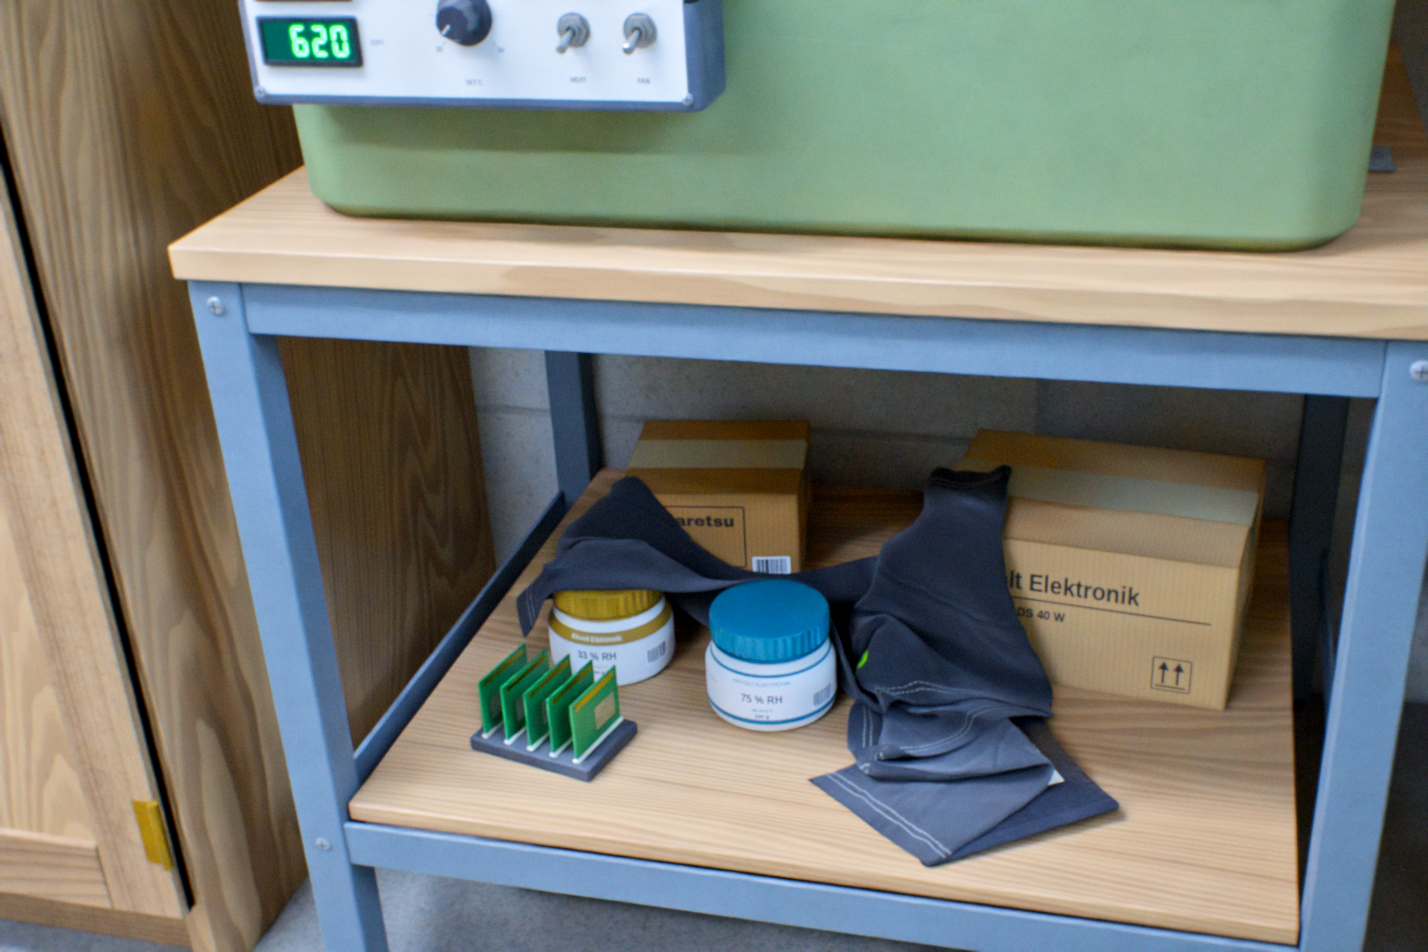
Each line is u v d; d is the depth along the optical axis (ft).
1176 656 3.586
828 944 3.814
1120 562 3.532
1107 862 3.194
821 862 3.232
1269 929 3.029
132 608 3.326
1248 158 2.525
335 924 3.600
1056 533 3.609
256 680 3.800
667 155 2.756
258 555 3.186
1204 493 3.727
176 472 3.431
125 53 3.159
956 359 2.654
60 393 3.069
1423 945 3.724
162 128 3.289
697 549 4.094
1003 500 3.677
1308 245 2.601
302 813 3.472
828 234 2.782
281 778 3.945
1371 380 2.503
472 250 2.810
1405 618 2.657
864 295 2.623
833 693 3.660
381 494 4.317
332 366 4.017
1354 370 2.503
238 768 3.757
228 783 3.721
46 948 3.923
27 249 2.951
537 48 2.554
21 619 3.342
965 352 2.645
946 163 2.645
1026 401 4.418
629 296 2.726
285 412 3.111
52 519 3.179
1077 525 3.636
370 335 2.907
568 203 2.842
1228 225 2.581
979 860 3.216
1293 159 2.510
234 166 3.543
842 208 2.724
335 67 2.645
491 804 3.440
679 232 2.843
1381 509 2.585
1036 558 3.599
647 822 3.365
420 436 4.509
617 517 4.039
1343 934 2.962
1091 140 2.571
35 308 2.984
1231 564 3.459
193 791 3.589
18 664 3.402
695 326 2.742
